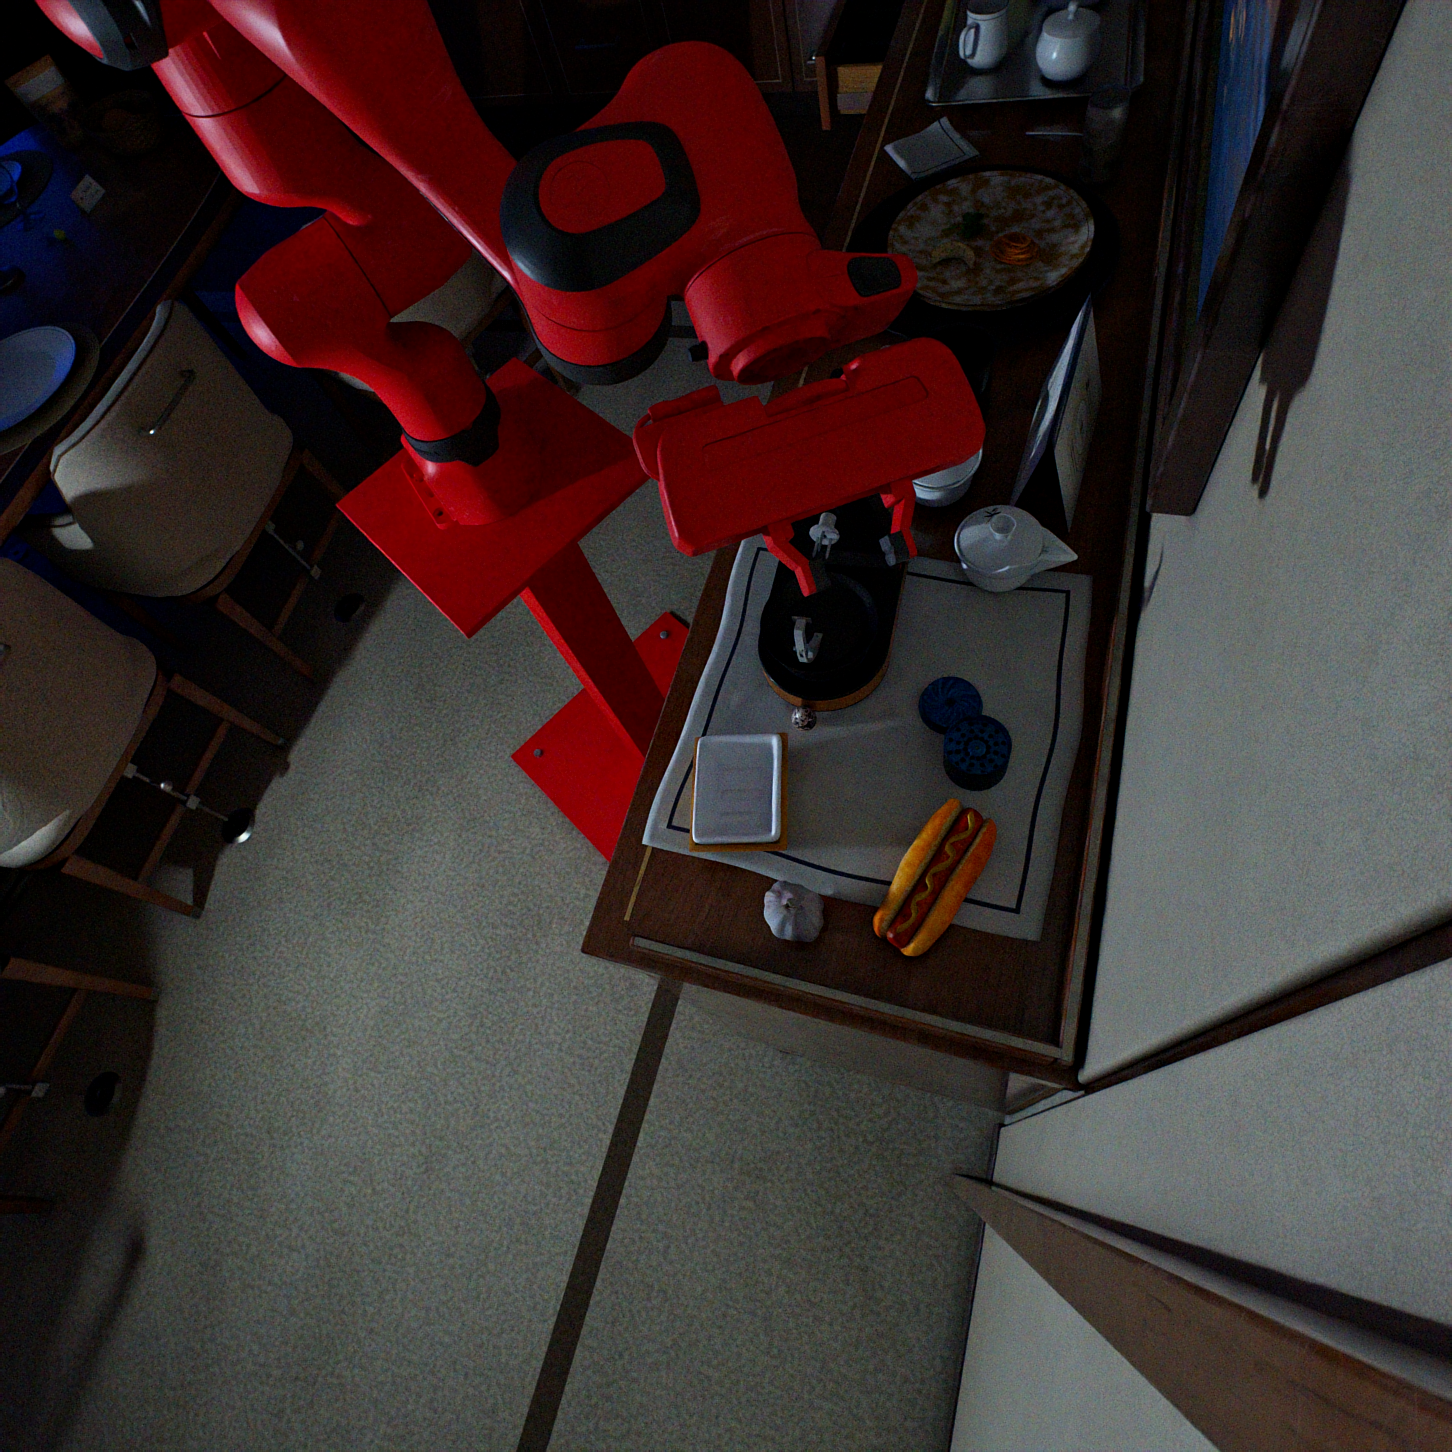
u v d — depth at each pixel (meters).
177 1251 1.703
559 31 2.820
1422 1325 0.195
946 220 1.223
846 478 0.525
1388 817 0.257
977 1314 1.217
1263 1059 0.322
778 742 0.892
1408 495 0.282
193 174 2.047
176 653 2.413
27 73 2.110
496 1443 1.458
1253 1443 0.132
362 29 0.511
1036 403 1.076
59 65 3.700
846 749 0.927
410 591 2.332
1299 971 0.307
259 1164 1.746
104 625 1.749
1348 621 0.316
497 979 1.815
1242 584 0.479
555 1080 1.702
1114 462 1.015
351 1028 1.833
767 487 0.520
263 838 2.086
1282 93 0.413
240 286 0.857
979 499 1.031
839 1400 1.390
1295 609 0.379
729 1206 1.544
